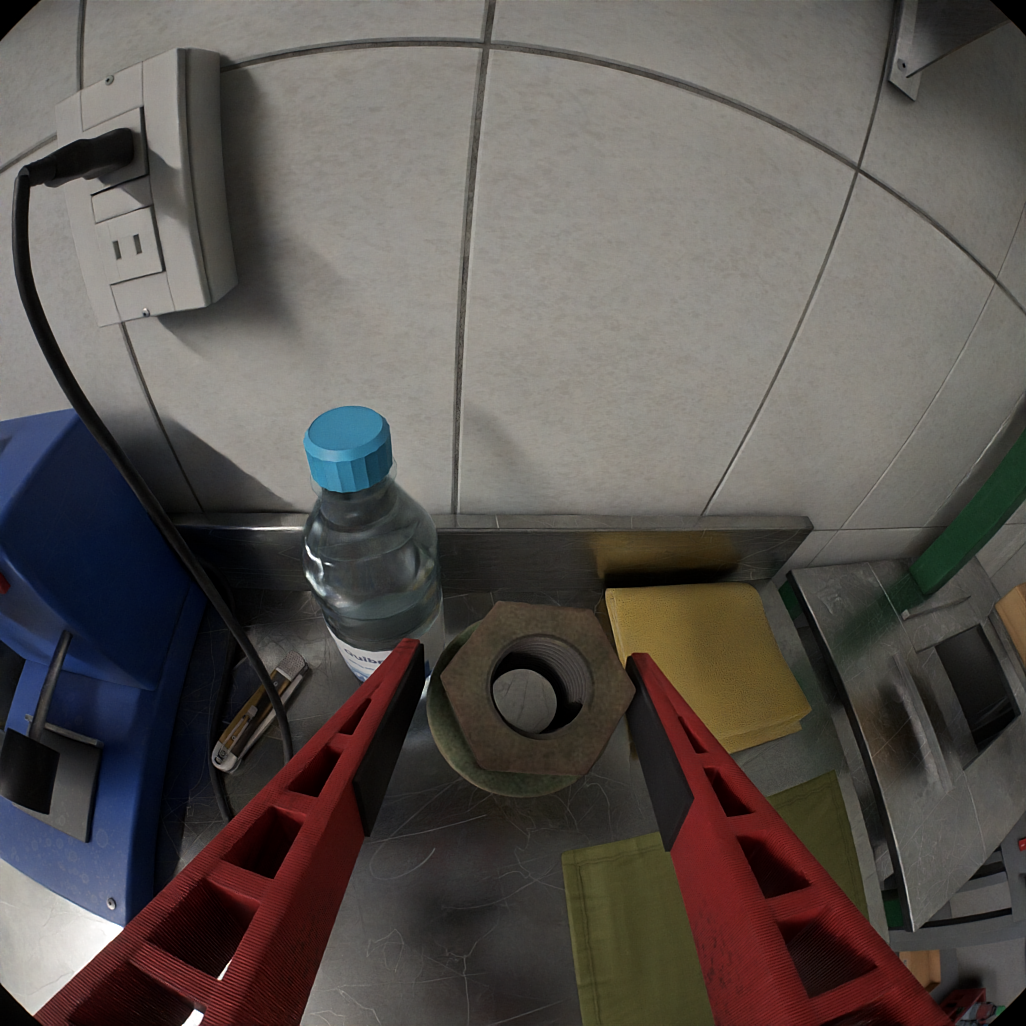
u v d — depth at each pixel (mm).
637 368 231
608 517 311
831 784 245
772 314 206
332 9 82
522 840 221
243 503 275
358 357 209
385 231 163
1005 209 120
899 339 214
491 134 136
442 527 287
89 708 191
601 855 216
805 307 203
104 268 114
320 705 265
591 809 238
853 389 247
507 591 349
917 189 134
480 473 279
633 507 319
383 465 143
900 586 389
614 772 257
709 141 137
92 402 190
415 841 213
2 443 129
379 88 114
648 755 69
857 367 233
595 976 157
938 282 177
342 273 175
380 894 185
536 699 291
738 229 170
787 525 331
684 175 151
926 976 310
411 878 196
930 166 120
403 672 80
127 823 150
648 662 88
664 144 140
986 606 379
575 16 96
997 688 608
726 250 179
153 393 199
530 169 149
